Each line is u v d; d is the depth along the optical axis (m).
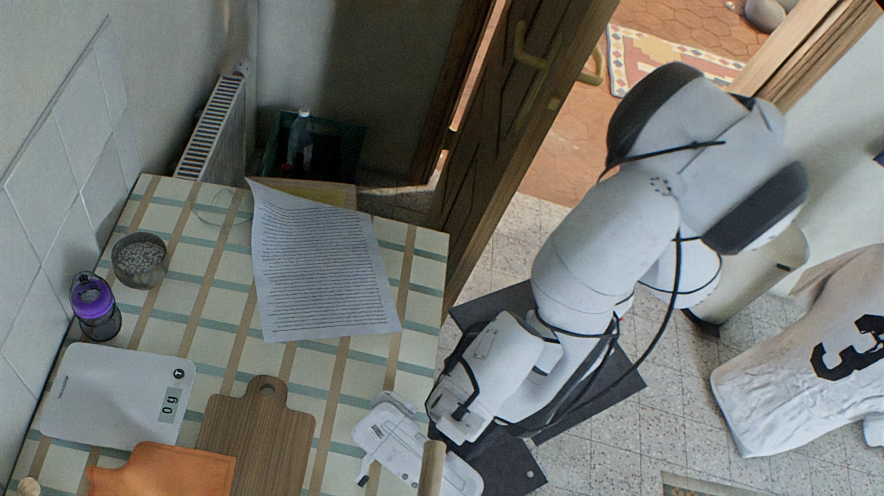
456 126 2.138
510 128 0.991
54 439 0.820
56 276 0.787
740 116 0.431
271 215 0.945
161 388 0.835
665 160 0.468
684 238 0.641
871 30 1.155
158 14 0.850
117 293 0.902
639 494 1.679
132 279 0.850
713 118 0.435
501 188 0.982
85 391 0.826
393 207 1.960
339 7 1.436
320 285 0.929
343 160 1.905
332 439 0.847
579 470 1.688
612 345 0.619
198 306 0.903
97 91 0.731
